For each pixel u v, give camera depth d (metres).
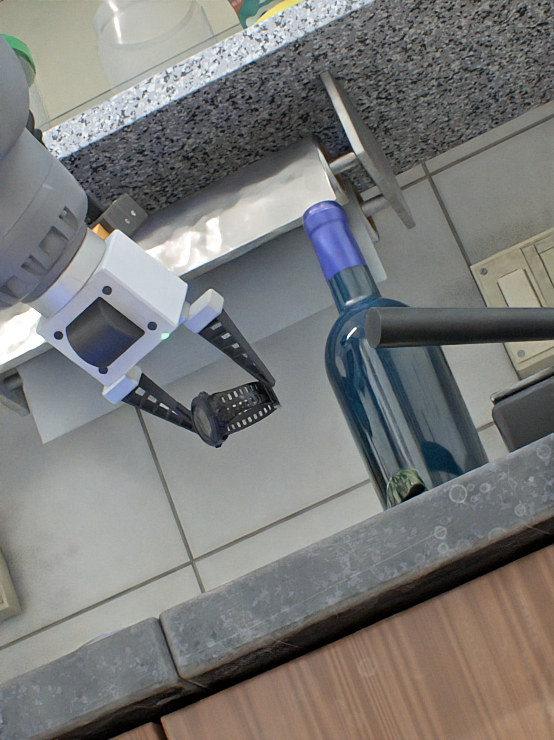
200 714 0.860
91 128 1.338
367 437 1.172
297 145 1.348
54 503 1.553
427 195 1.527
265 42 1.313
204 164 1.416
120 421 1.556
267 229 1.319
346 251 1.231
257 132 1.401
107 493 1.541
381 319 1.039
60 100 1.681
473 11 1.351
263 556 1.481
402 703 0.831
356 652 0.845
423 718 0.826
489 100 1.478
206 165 1.419
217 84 1.323
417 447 1.150
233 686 0.859
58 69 1.692
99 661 0.857
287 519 1.484
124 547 1.522
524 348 1.431
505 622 0.827
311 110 1.399
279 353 1.528
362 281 1.222
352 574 0.830
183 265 1.333
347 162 1.356
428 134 1.494
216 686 0.872
